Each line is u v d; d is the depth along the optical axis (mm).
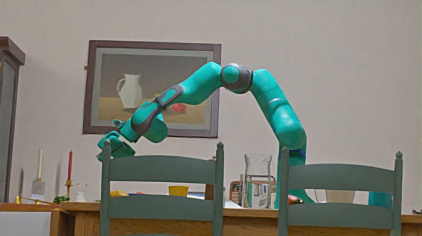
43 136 5571
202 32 5653
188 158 2906
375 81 5568
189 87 3815
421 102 5538
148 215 2899
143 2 5697
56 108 5598
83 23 5685
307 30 5635
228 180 5492
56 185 5517
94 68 5610
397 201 2931
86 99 5577
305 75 5587
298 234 3192
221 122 5553
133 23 5676
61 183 5518
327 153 5502
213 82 3821
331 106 5550
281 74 5593
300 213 2929
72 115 5588
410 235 3180
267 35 5637
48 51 5661
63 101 5604
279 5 5668
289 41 5627
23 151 5558
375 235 3183
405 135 5506
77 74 5631
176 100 3798
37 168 5538
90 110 5565
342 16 5644
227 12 5670
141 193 5235
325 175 2926
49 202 5102
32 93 5619
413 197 5441
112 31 5671
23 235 3950
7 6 5719
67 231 3333
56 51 5660
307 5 5663
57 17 5697
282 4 5668
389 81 5566
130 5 5696
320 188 2920
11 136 5514
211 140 5536
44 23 5693
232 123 5550
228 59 5619
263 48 5624
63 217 3256
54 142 5562
